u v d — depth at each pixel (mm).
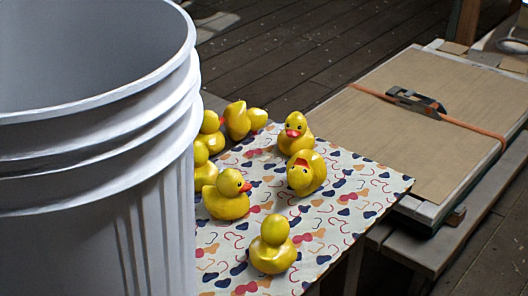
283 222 749
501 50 2643
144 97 473
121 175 491
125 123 468
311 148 991
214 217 865
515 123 1731
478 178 1573
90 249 514
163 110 491
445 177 1496
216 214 843
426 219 1380
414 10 3716
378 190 924
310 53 3156
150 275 582
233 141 1039
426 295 1718
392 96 1788
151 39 655
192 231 655
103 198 476
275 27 3463
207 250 807
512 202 2112
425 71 2004
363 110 1776
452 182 1479
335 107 1789
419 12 3692
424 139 1645
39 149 437
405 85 1916
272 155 1002
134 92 454
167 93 500
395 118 1739
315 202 897
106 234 514
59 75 709
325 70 2989
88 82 718
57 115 423
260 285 755
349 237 832
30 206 463
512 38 2731
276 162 984
